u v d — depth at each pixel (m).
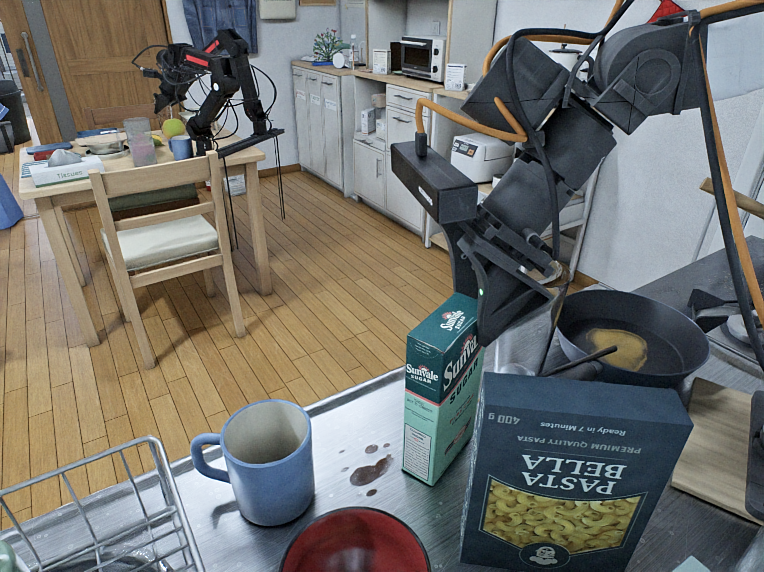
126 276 1.754
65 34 2.929
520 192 0.397
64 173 1.724
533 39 0.395
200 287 2.479
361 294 2.431
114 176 1.565
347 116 3.320
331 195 3.637
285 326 2.192
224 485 0.495
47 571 0.421
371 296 2.416
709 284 0.937
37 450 1.576
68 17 2.902
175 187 2.434
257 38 3.520
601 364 0.603
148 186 1.637
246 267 2.665
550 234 2.486
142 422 1.689
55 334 2.124
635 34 0.339
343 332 2.156
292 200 3.544
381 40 3.067
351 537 0.410
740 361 0.661
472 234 0.377
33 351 2.020
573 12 2.159
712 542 0.443
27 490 1.445
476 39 2.512
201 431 1.657
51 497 1.427
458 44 2.467
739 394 0.600
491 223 0.383
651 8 1.881
